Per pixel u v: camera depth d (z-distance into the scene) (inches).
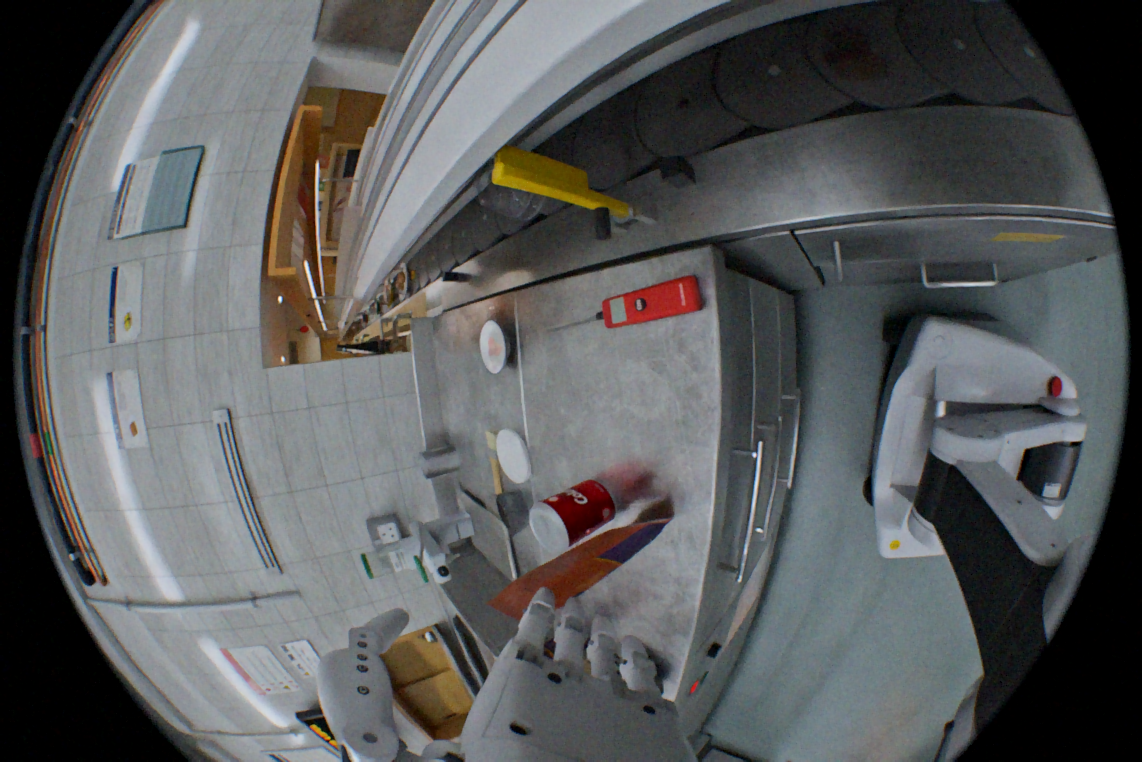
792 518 34.28
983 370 9.65
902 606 17.94
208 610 9.48
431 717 27.53
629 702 2.71
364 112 103.49
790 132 8.14
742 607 24.61
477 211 26.36
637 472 13.30
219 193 14.91
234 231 16.92
